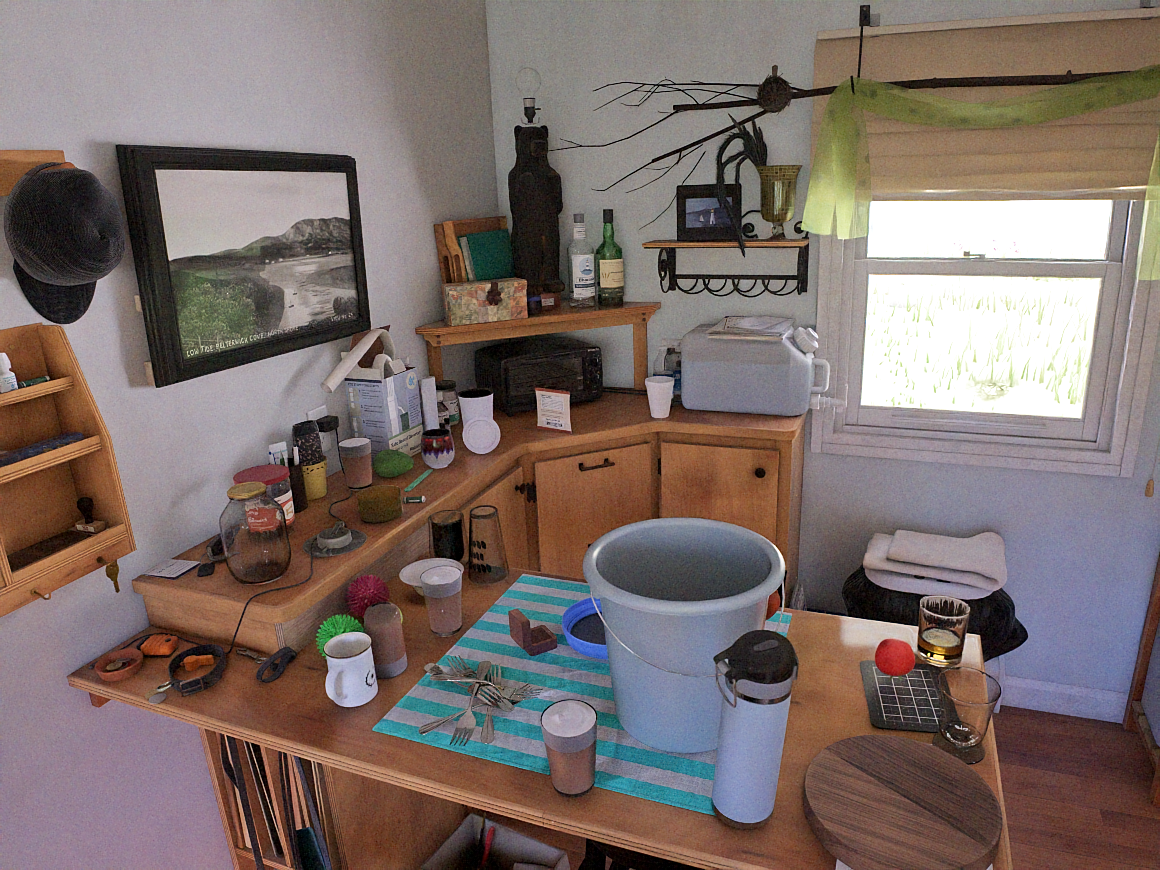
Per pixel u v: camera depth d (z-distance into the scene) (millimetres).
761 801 959
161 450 1519
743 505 2323
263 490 1413
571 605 1475
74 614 1367
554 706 1055
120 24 1356
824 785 1006
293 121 1781
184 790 1622
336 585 1473
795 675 940
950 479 2445
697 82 2374
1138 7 1923
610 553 1205
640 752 1130
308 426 1808
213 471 1646
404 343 2268
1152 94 1914
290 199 1727
